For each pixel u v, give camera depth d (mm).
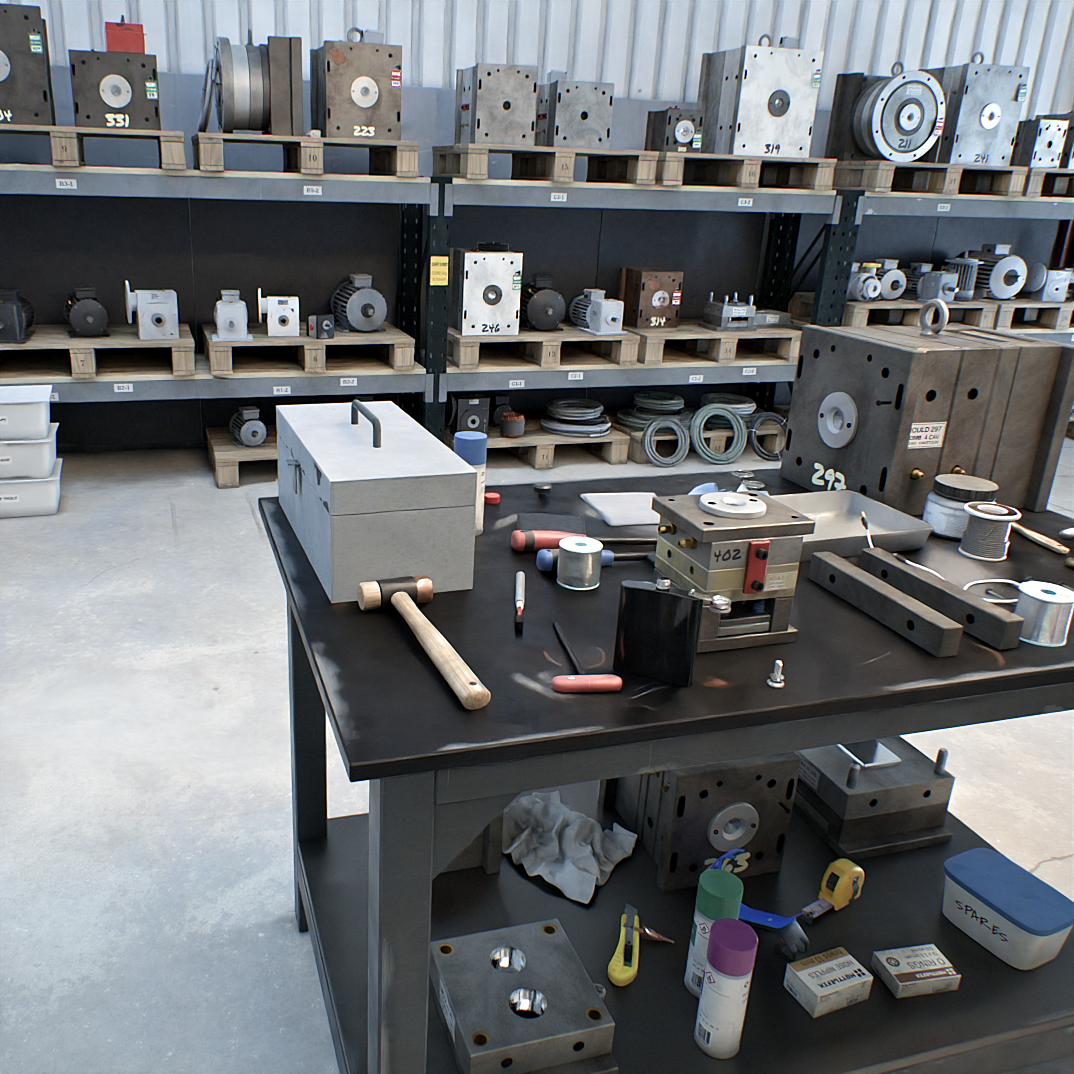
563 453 5393
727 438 5826
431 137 5071
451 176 4690
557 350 4887
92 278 4763
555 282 5425
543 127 4776
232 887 2047
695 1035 1445
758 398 5993
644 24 5205
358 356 5029
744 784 1714
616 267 5495
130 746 2534
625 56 5235
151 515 4226
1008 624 1209
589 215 5349
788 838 1906
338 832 1882
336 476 1255
